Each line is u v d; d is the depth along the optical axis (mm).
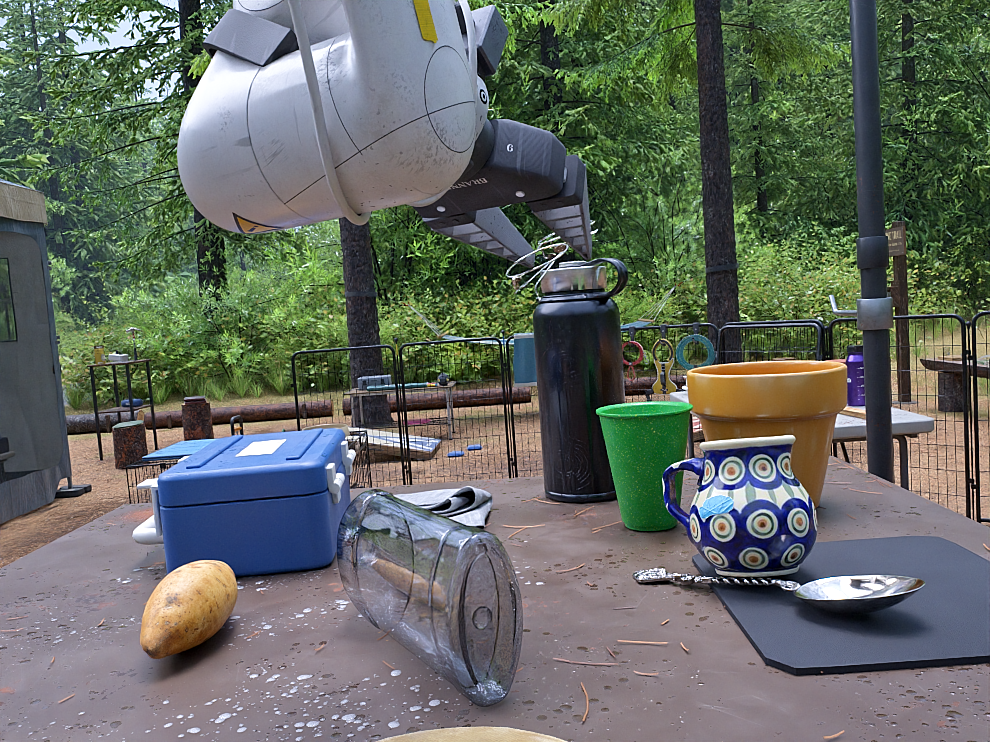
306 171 345
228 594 534
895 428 2565
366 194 349
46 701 465
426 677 462
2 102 28628
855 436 2570
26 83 31292
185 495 658
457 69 344
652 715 402
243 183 361
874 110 1052
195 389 11430
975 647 440
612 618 528
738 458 552
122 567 724
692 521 568
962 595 512
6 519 5400
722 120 8643
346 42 331
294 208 367
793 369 813
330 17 371
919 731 370
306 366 11003
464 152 351
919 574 554
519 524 773
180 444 3813
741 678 434
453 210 545
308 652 509
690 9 9697
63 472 6123
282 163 347
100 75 31903
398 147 326
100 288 30740
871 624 479
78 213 32129
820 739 369
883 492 792
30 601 647
